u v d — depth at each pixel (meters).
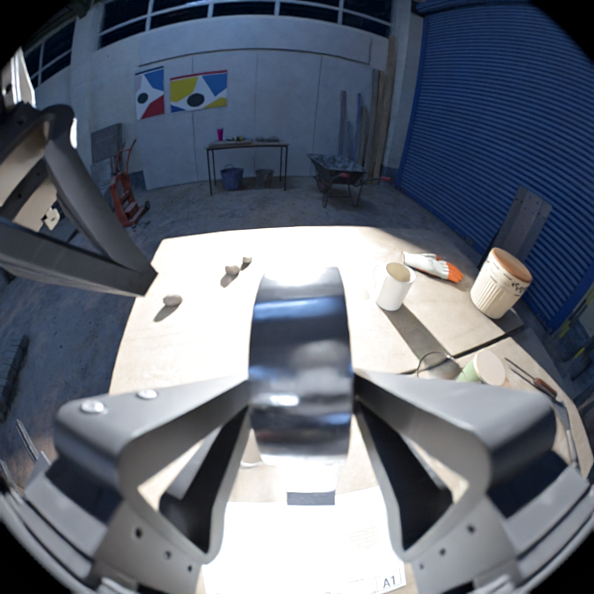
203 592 0.098
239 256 0.657
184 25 1.409
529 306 1.750
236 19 1.583
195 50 1.855
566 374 1.018
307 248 0.711
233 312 0.501
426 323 0.517
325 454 0.066
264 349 0.068
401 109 2.982
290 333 0.070
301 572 0.152
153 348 0.408
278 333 0.070
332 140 3.554
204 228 2.282
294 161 3.738
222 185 3.416
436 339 0.481
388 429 0.061
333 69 2.553
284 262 0.649
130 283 0.062
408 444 0.054
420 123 2.915
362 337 0.476
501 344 0.472
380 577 0.135
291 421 0.063
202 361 0.404
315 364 0.065
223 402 0.054
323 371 0.064
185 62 1.970
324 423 0.063
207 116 2.797
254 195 3.066
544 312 1.541
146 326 0.445
